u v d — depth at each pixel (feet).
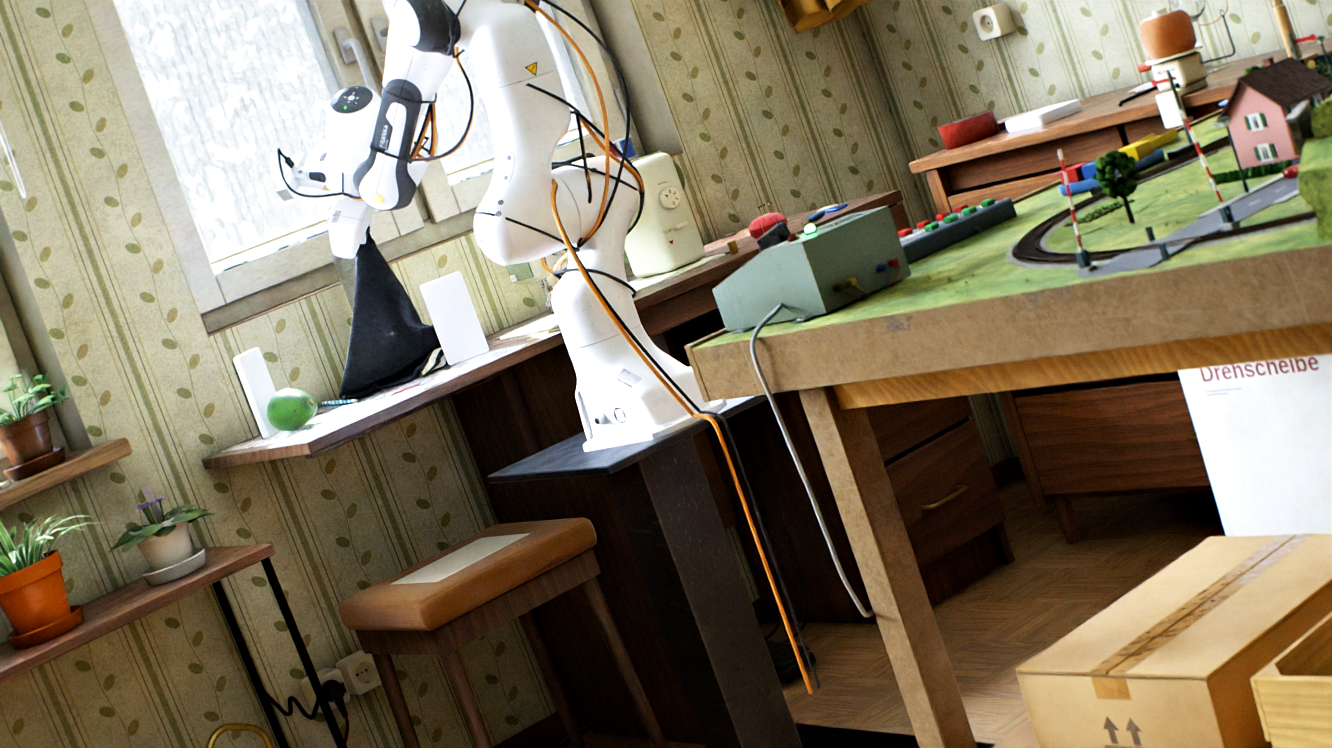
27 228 10.188
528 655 11.912
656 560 9.160
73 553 10.303
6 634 10.071
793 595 12.601
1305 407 6.907
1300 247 4.520
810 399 6.649
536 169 8.645
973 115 11.879
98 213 10.424
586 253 8.920
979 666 10.585
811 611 12.518
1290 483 7.105
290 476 11.053
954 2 12.822
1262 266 4.631
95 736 10.338
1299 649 5.767
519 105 8.587
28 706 10.126
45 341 10.344
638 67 12.686
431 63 9.220
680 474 9.062
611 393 8.827
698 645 9.168
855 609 12.146
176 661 10.624
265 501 10.960
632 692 10.667
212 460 10.568
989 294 5.487
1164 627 6.448
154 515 10.577
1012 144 11.000
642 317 10.709
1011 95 12.781
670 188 11.325
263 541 10.946
